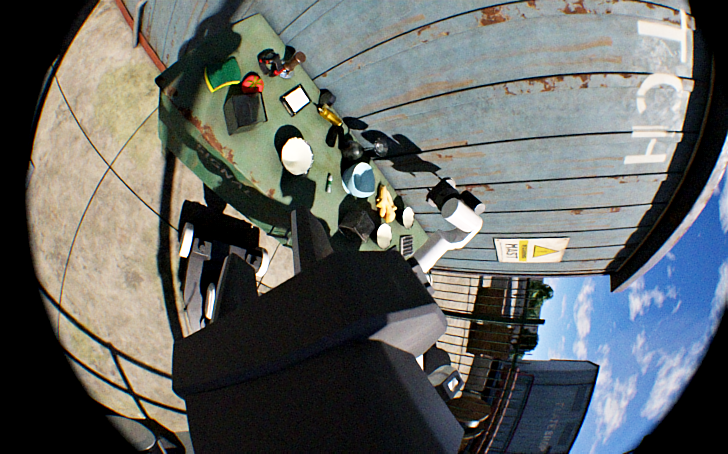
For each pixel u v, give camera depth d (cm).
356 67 58.5
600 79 32.9
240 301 8.7
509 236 104.0
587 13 23.0
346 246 76.6
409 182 96.9
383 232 90.6
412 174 91.9
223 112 43.0
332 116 68.7
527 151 62.1
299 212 10.9
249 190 59.0
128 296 57.3
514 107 52.6
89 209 42.3
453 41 44.5
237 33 42.5
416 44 47.8
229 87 43.5
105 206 53.1
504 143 62.8
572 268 111.0
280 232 88.4
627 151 42.0
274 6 45.6
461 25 39.9
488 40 41.0
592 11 21.7
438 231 64.8
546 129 53.1
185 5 42.3
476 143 68.0
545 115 49.9
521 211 85.9
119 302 50.3
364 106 70.9
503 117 56.6
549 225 86.5
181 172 98.7
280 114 57.0
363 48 53.4
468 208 61.0
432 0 37.4
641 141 35.9
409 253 110.3
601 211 64.9
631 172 45.7
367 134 81.4
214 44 37.7
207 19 49.5
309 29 51.3
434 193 78.0
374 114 71.7
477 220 61.3
